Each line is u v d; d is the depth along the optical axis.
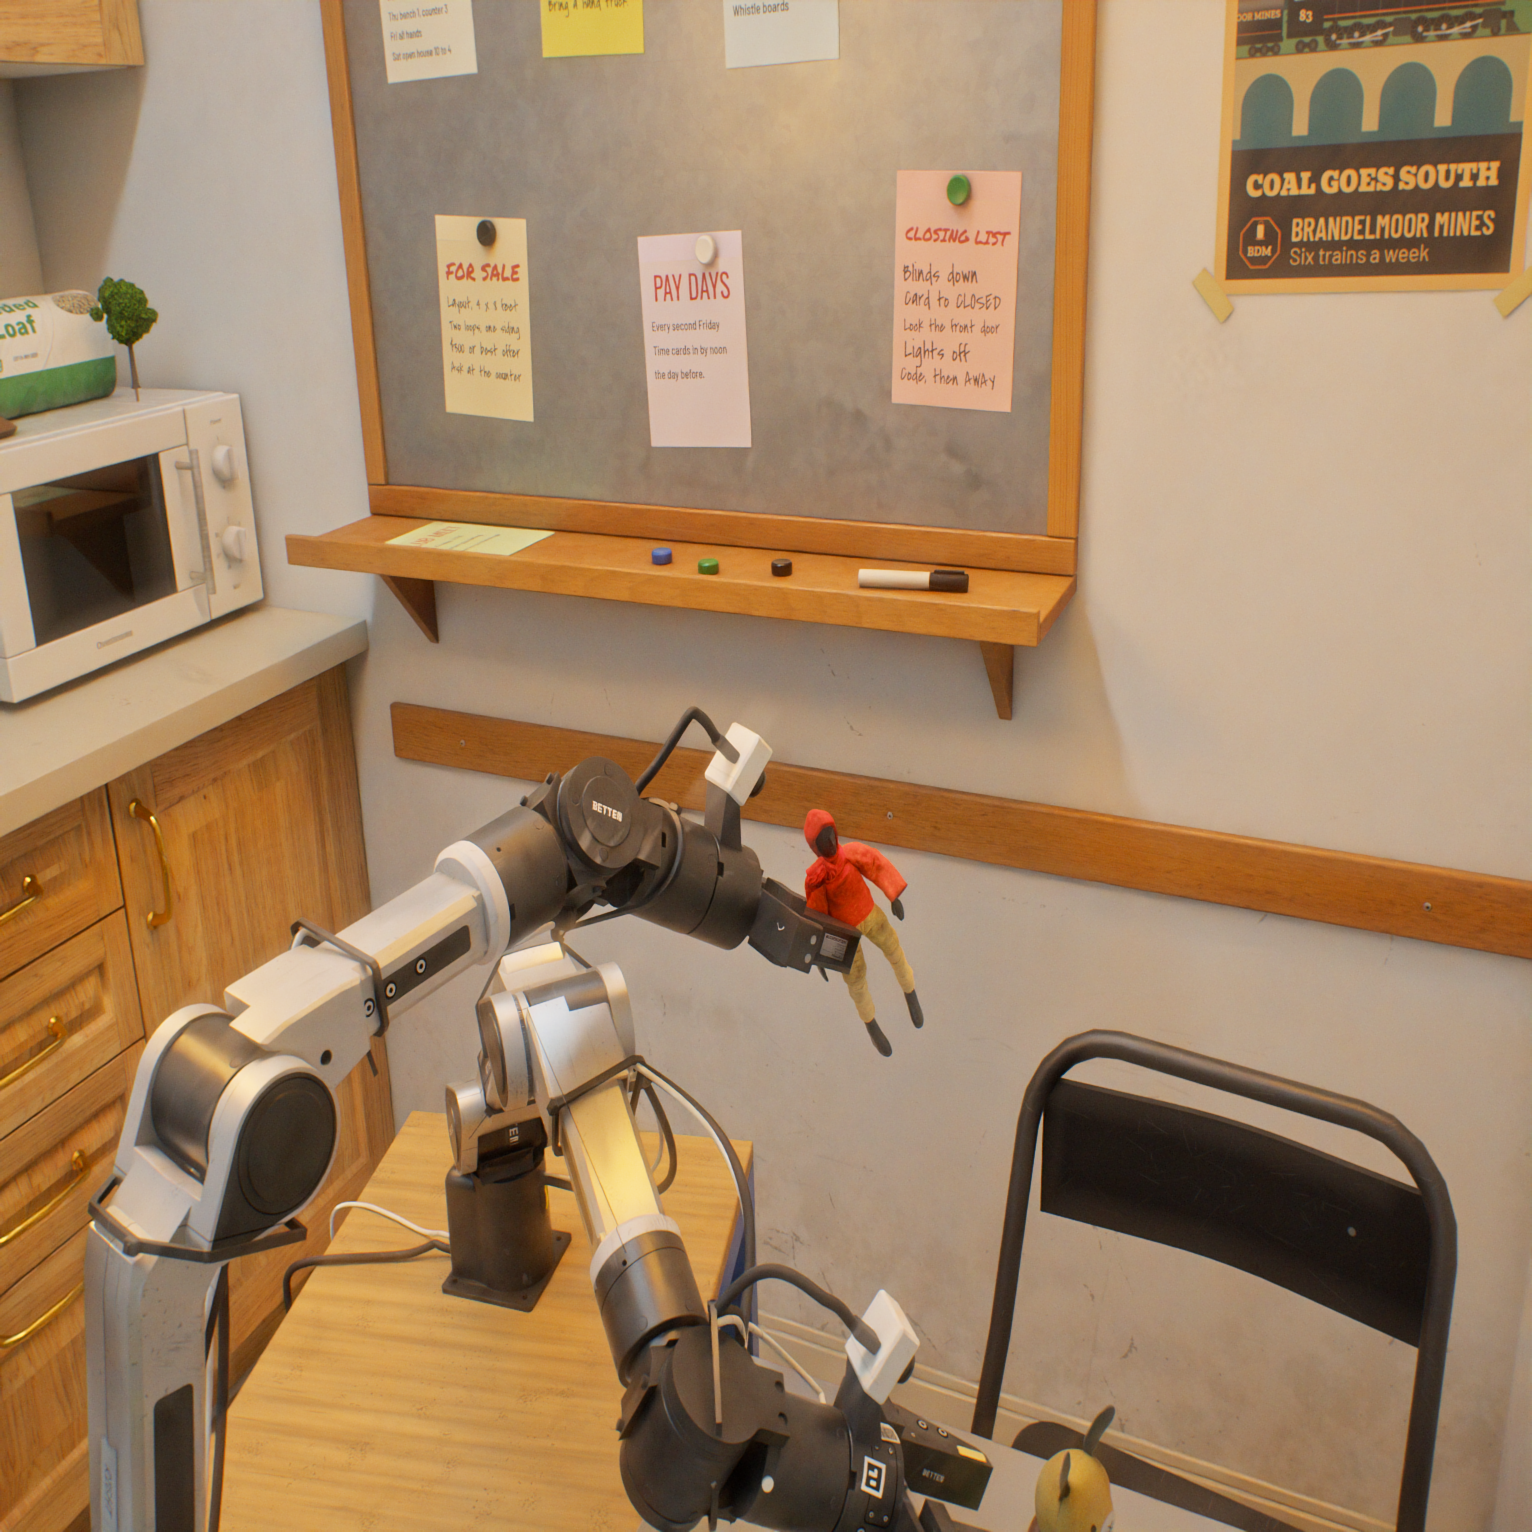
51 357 1.999
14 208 2.204
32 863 1.697
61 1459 1.816
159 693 1.874
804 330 1.702
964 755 1.766
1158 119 1.485
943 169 1.582
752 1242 0.819
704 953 2.021
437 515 2.005
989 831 1.759
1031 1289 1.921
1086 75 1.485
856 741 1.827
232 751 1.976
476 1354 1.154
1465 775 1.515
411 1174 1.361
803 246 1.676
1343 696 1.550
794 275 1.690
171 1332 0.654
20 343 1.951
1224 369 1.519
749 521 1.791
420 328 1.947
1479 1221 1.629
